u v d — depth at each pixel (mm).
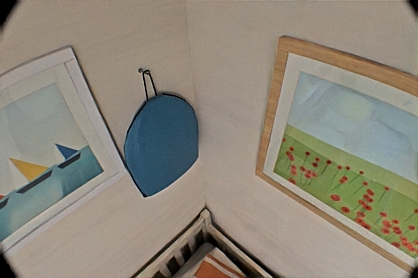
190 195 969
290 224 673
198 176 941
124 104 499
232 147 674
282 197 628
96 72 414
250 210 815
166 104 535
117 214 658
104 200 589
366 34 278
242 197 805
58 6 307
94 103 423
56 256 537
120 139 537
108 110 475
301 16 330
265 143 528
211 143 754
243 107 543
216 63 527
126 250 787
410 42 240
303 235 653
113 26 395
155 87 544
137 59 470
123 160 577
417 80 246
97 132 462
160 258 946
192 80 633
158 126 536
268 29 384
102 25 378
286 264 848
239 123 587
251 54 441
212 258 974
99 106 454
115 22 394
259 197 719
